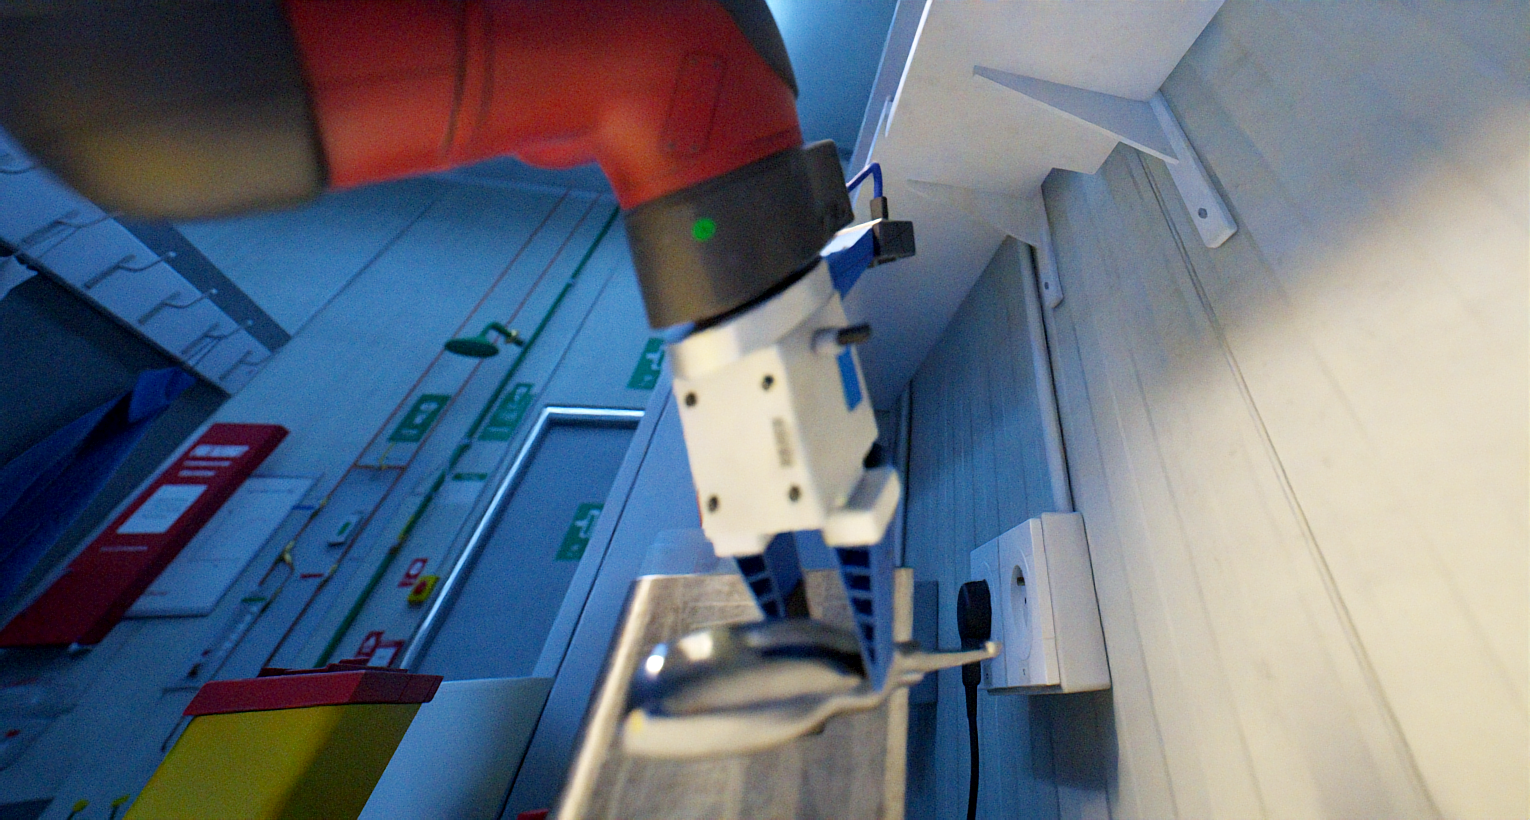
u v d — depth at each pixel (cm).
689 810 21.2
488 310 285.4
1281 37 34.6
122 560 183.6
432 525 218.8
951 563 65.0
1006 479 56.5
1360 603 22.6
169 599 186.0
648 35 18.8
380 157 13.3
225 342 128.9
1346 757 21.8
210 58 10.6
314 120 11.8
